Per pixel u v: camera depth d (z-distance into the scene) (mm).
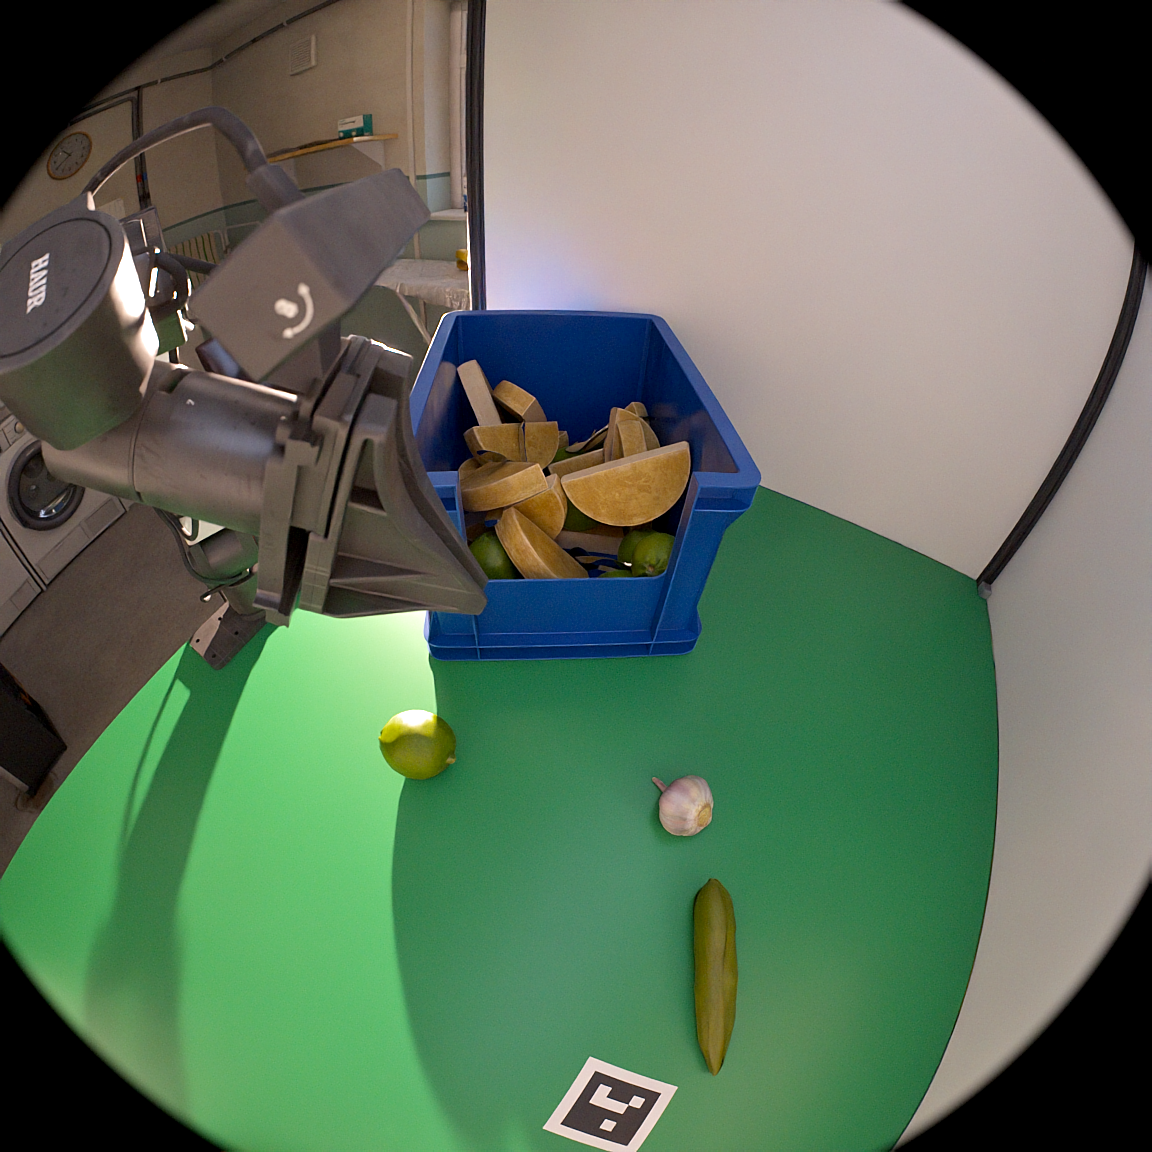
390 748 405
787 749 468
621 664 535
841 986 300
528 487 489
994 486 546
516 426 630
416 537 187
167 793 391
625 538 579
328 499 155
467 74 483
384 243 107
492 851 397
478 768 450
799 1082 241
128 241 128
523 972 326
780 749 468
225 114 69
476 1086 253
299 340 86
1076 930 173
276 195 88
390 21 1117
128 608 1630
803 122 387
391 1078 249
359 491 172
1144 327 239
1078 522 406
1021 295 373
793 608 596
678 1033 288
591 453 638
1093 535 368
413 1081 250
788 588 619
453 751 427
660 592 485
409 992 306
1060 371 393
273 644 529
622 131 495
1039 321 376
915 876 363
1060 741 333
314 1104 216
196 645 506
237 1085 207
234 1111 183
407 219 132
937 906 336
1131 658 256
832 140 386
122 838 346
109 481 136
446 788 434
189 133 1609
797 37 302
